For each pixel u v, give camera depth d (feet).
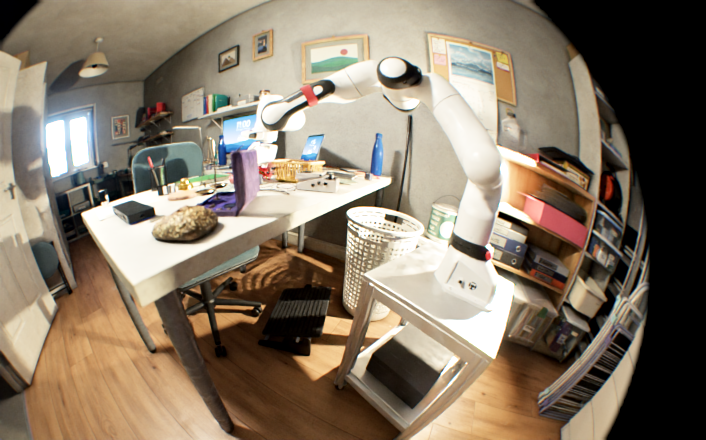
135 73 6.656
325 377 2.923
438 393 2.020
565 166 1.292
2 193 1.574
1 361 1.218
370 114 3.895
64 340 2.909
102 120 7.316
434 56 2.364
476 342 1.092
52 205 4.083
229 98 5.547
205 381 1.534
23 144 2.007
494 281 1.331
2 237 1.709
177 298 1.156
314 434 2.175
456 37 1.780
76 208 7.373
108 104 7.123
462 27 1.508
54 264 3.656
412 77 1.156
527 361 2.375
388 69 1.192
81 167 7.822
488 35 1.225
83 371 2.473
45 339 2.758
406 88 1.288
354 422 2.279
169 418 2.205
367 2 2.259
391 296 1.663
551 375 1.811
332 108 4.299
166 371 2.857
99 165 8.279
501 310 1.324
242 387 2.764
